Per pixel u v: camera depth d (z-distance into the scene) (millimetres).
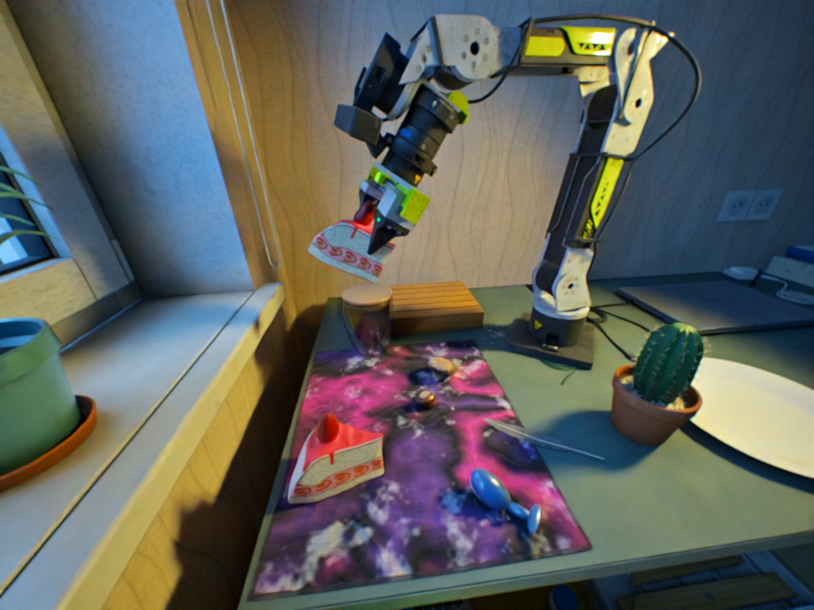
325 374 532
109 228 502
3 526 212
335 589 267
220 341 424
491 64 335
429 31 308
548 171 754
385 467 370
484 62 333
